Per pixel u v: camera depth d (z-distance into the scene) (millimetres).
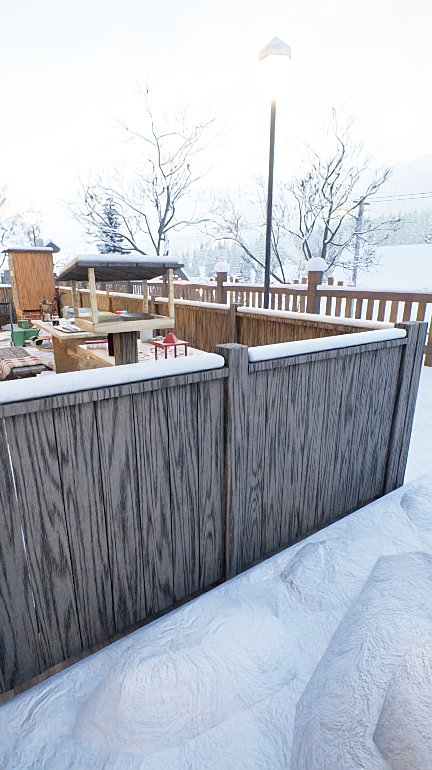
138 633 1173
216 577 1611
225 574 1616
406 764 622
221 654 994
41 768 835
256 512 1660
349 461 1988
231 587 1316
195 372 1294
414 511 1697
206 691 934
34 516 1106
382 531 1601
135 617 1410
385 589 1116
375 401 1994
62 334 3661
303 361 1565
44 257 8161
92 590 1277
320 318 2570
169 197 14508
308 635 1141
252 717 930
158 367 1203
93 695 940
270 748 870
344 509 2068
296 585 1312
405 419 2180
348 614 1179
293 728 908
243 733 898
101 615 1321
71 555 1203
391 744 663
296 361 1542
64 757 854
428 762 598
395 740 660
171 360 1268
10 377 4594
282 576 1359
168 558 1435
